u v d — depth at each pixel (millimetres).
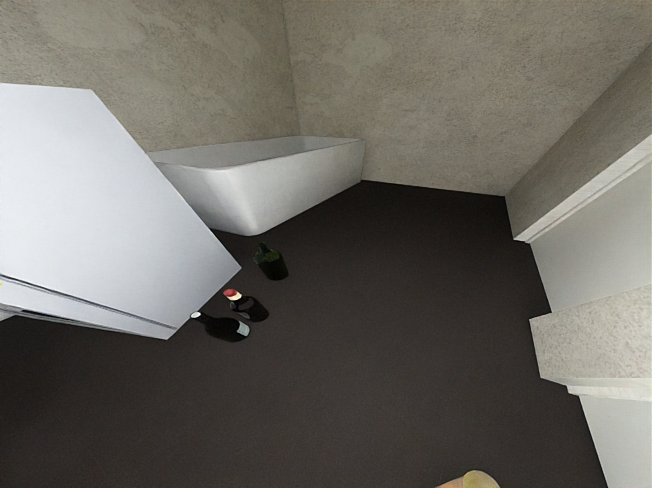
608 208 822
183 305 693
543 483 431
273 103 1675
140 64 983
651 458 393
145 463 443
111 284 475
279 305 807
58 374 585
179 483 421
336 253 1110
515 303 842
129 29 906
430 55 1337
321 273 971
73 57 827
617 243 703
